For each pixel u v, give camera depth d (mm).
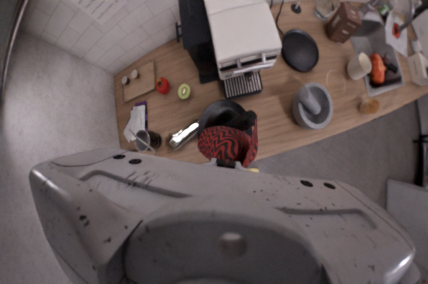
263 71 502
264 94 503
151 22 462
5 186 117
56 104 331
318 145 1219
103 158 71
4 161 124
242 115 355
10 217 111
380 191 981
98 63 532
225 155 150
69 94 391
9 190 128
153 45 588
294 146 479
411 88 278
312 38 433
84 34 357
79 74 442
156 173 65
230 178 69
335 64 430
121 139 649
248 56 266
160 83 538
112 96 649
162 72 596
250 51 252
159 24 486
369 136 1049
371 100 328
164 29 521
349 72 397
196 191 54
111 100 639
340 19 327
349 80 415
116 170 61
